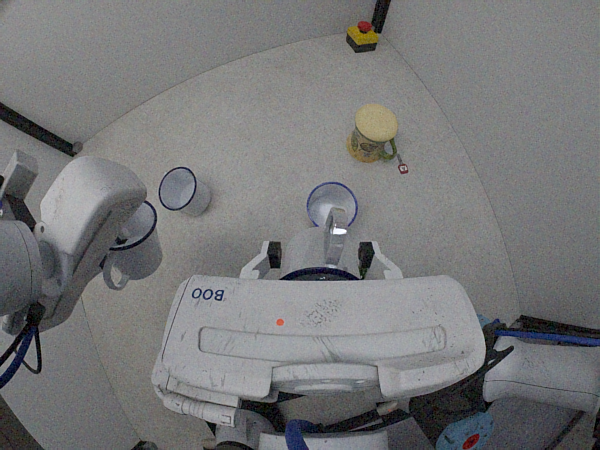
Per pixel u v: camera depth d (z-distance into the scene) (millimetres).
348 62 518
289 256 202
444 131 469
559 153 213
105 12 231
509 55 229
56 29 184
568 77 142
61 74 279
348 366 82
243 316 116
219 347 102
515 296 379
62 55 243
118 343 387
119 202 136
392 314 113
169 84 513
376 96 492
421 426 205
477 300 386
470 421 147
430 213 430
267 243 178
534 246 316
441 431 163
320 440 56
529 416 820
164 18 324
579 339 72
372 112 370
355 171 453
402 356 94
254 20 430
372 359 95
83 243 110
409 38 453
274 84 507
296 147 468
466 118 413
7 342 146
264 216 440
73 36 226
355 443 54
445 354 87
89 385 297
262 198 448
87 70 322
